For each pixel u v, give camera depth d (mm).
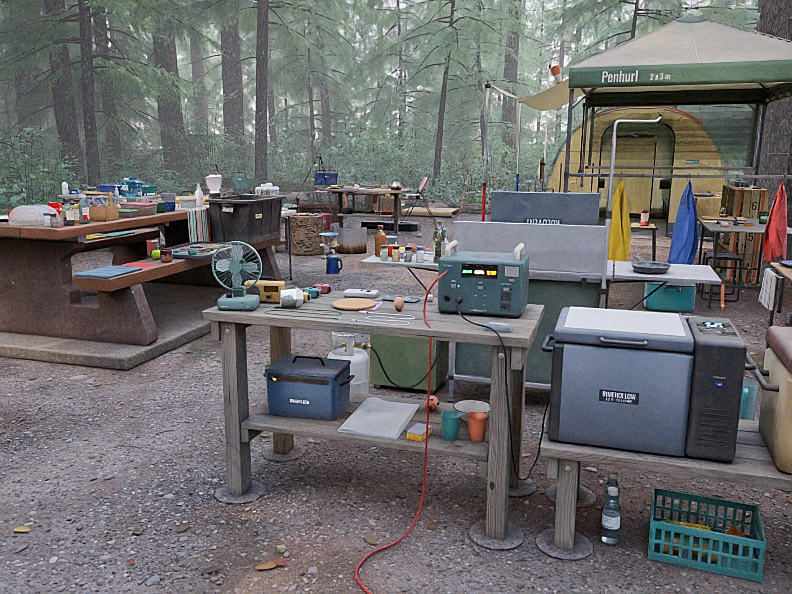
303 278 7882
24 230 4734
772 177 5813
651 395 2414
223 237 6307
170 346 5078
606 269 3636
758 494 3036
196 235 6187
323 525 2765
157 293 6603
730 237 7686
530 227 3733
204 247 5810
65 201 4827
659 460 2420
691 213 5975
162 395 4190
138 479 3140
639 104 8663
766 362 2582
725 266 8213
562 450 2502
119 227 5227
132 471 3215
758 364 4833
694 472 2379
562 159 11979
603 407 2472
